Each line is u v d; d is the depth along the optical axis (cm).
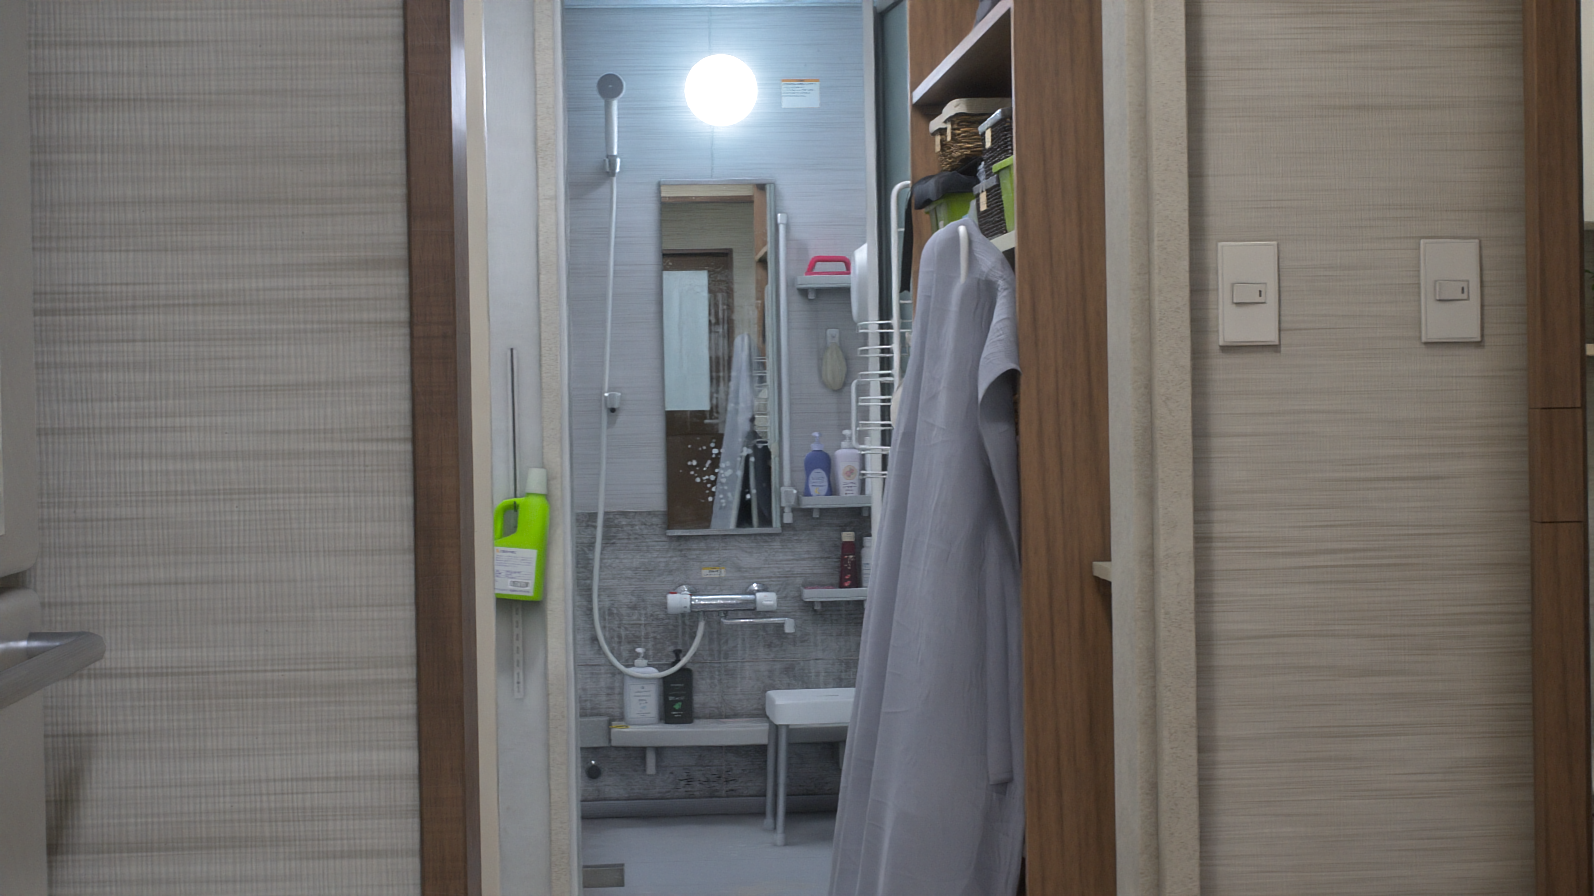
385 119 138.9
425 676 138.5
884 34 528.0
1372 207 293.4
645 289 657.9
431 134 138.2
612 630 658.3
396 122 138.9
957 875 344.0
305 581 138.9
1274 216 292.6
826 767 662.6
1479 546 294.8
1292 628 293.4
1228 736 293.0
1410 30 293.5
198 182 138.2
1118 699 301.9
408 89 138.1
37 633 128.5
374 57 138.8
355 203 138.8
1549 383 290.2
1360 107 293.2
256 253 138.5
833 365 657.8
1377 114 293.3
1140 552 291.1
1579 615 290.8
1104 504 341.2
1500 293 294.6
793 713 612.2
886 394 530.2
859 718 369.4
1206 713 292.8
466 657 142.0
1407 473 294.1
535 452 485.1
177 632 138.5
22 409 127.9
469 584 146.2
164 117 138.1
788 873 576.1
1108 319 303.5
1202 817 292.9
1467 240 293.6
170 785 138.5
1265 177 292.5
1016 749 348.7
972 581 346.6
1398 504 294.0
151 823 138.5
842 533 655.5
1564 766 290.9
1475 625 294.9
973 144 420.8
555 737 484.4
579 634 657.7
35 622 129.8
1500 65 294.3
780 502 661.0
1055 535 340.8
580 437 657.1
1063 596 341.0
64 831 138.2
